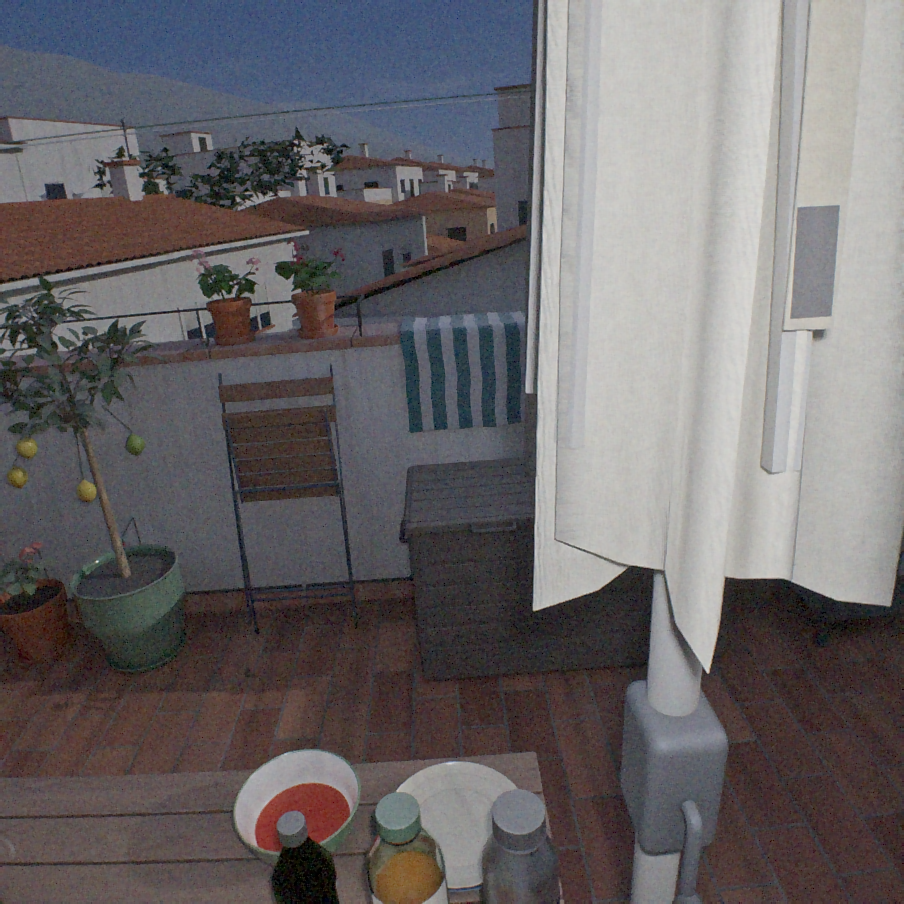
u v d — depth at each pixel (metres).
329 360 2.278
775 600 2.405
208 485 2.439
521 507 1.947
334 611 2.560
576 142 0.300
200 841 0.829
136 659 2.250
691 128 0.313
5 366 1.933
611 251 0.317
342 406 2.339
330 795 0.858
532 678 2.126
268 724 2.013
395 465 2.425
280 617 2.546
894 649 2.096
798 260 0.263
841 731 1.805
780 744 1.785
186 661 2.327
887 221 0.300
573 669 2.151
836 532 0.359
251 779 0.840
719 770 0.457
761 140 0.255
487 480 2.146
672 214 0.322
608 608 2.031
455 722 1.970
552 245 0.322
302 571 2.580
